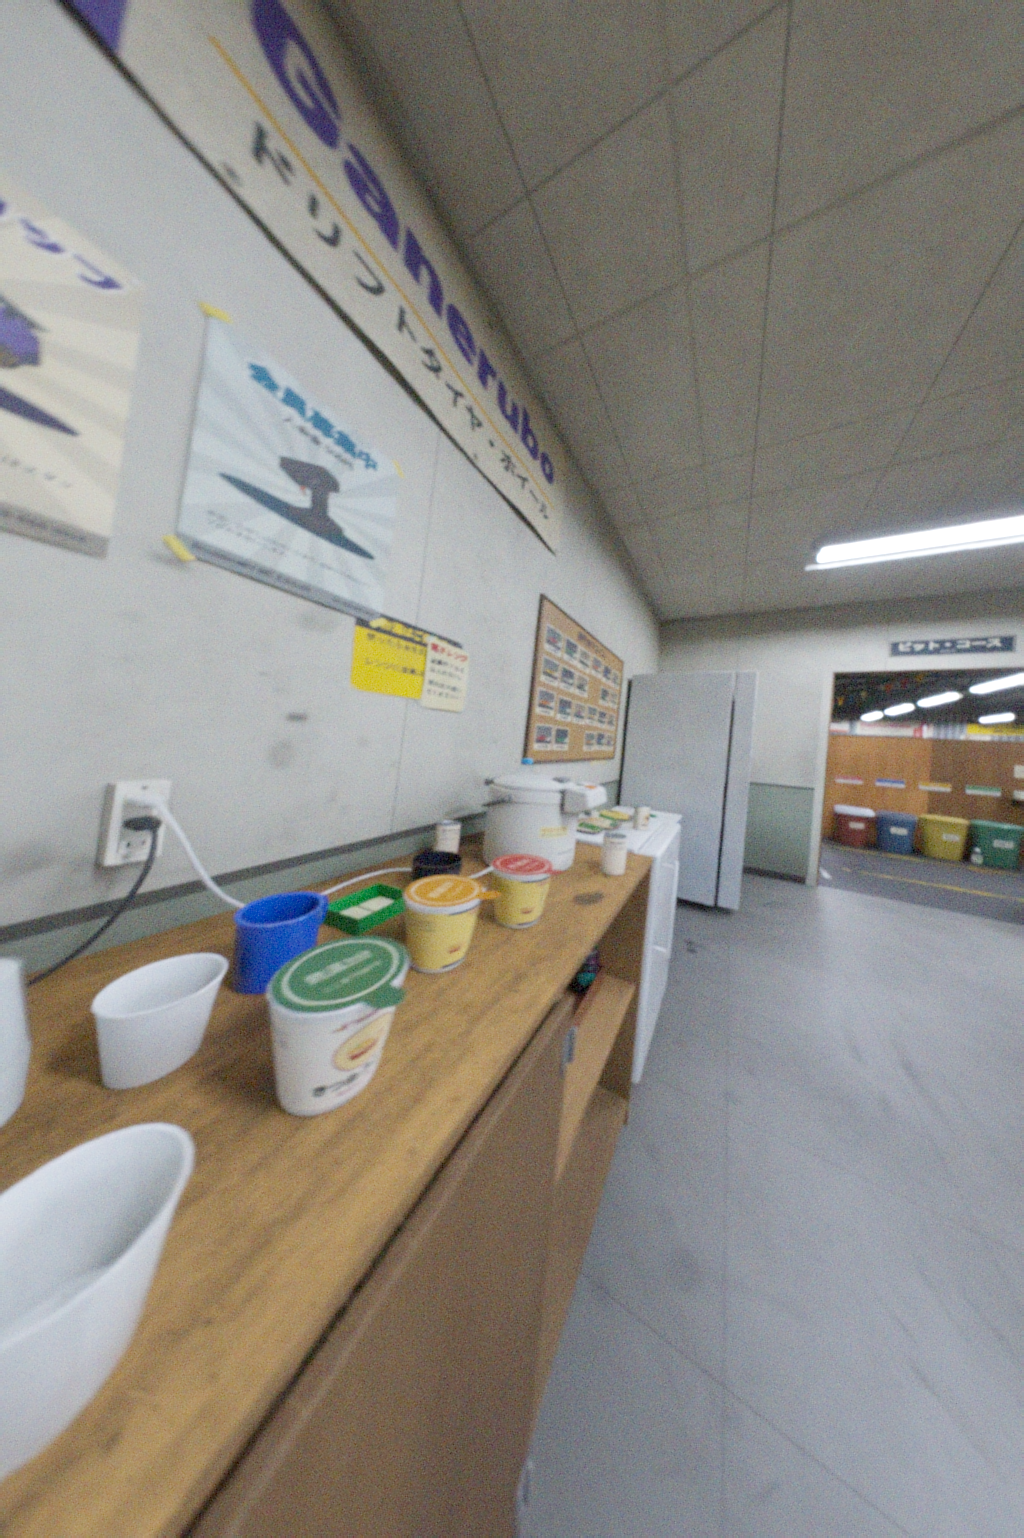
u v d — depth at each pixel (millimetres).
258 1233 196
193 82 426
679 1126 882
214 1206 205
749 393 1130
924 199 720
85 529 386
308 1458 157
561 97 631
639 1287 615
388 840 773
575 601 1537
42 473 360
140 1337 161
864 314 912
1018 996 1470
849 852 3585
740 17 553
